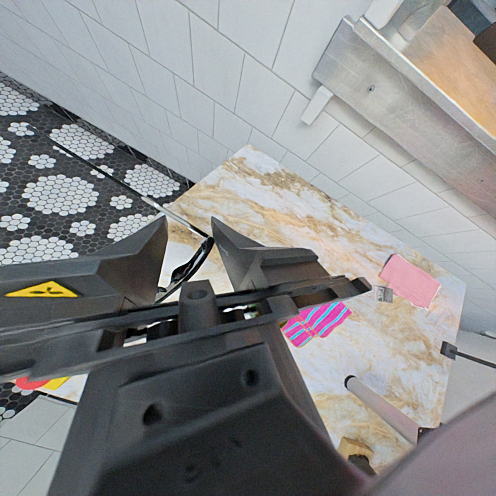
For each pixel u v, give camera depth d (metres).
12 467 0.486
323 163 0.525
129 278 0.058
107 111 0.795
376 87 0.309
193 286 0.053
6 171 0.925
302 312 0.416
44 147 1.002
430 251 0.673
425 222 0.555
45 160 0.989
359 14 0.258
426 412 0.471
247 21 0.318
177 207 0.395
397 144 0.390
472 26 1.669
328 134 0.439
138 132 0.840
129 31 0.428
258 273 0.062
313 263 0.068
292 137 0.492
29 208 0.919
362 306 0.487
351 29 0.263
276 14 0.294
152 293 0.083
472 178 0.371
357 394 0.383
